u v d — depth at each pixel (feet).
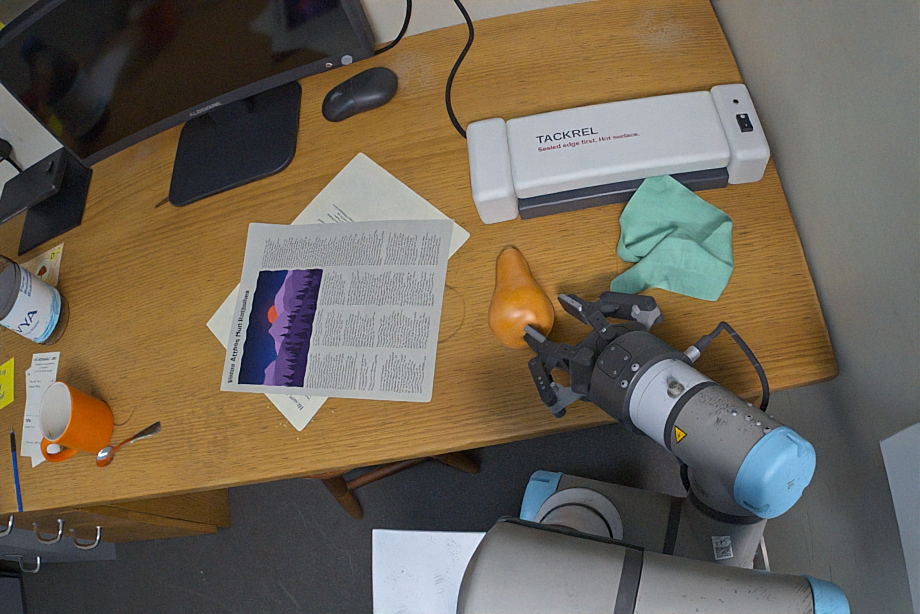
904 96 1.489
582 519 1.327
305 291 2.377
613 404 1.721
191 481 2.173
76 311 2.376
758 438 1.434
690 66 2.671
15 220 2.551
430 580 2.129
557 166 2.268
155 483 2.166
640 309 1.959
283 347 2.314
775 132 2.532
